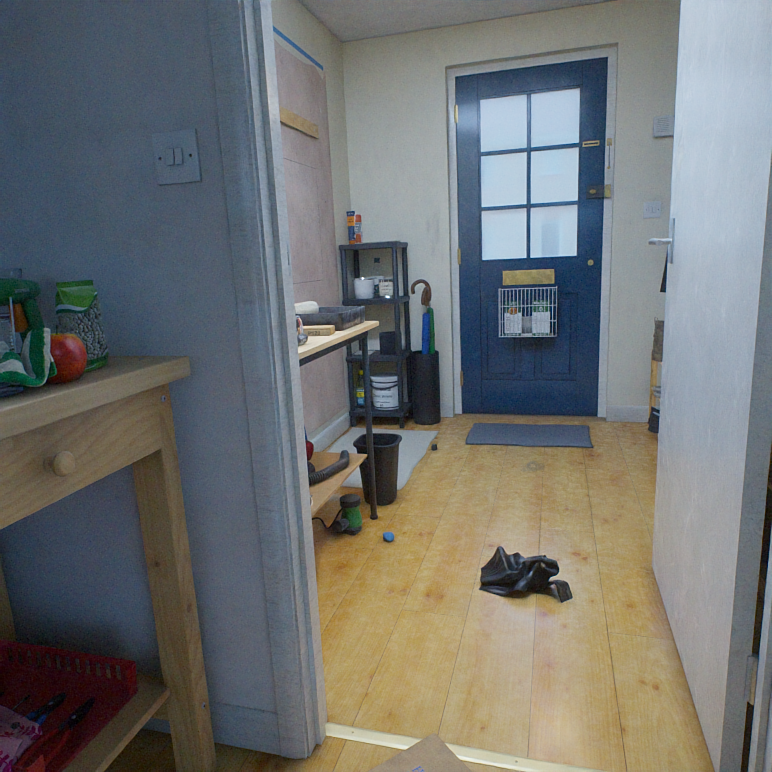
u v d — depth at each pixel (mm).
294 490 1159
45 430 799
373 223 3690
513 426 3515
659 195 3236
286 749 1247
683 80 1528
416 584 1888
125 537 1257
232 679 1263
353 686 1450
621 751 1226
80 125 1076
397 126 3526
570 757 1218
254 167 1002
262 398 1083
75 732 1055
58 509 1291
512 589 1786
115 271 1123
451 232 3634
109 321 1151
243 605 1212
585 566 1946
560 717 1323
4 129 1121
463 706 1369
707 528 1237
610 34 3136
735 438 1056
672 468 1606
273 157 1029
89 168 1090
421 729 1308
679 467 1517
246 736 1272
